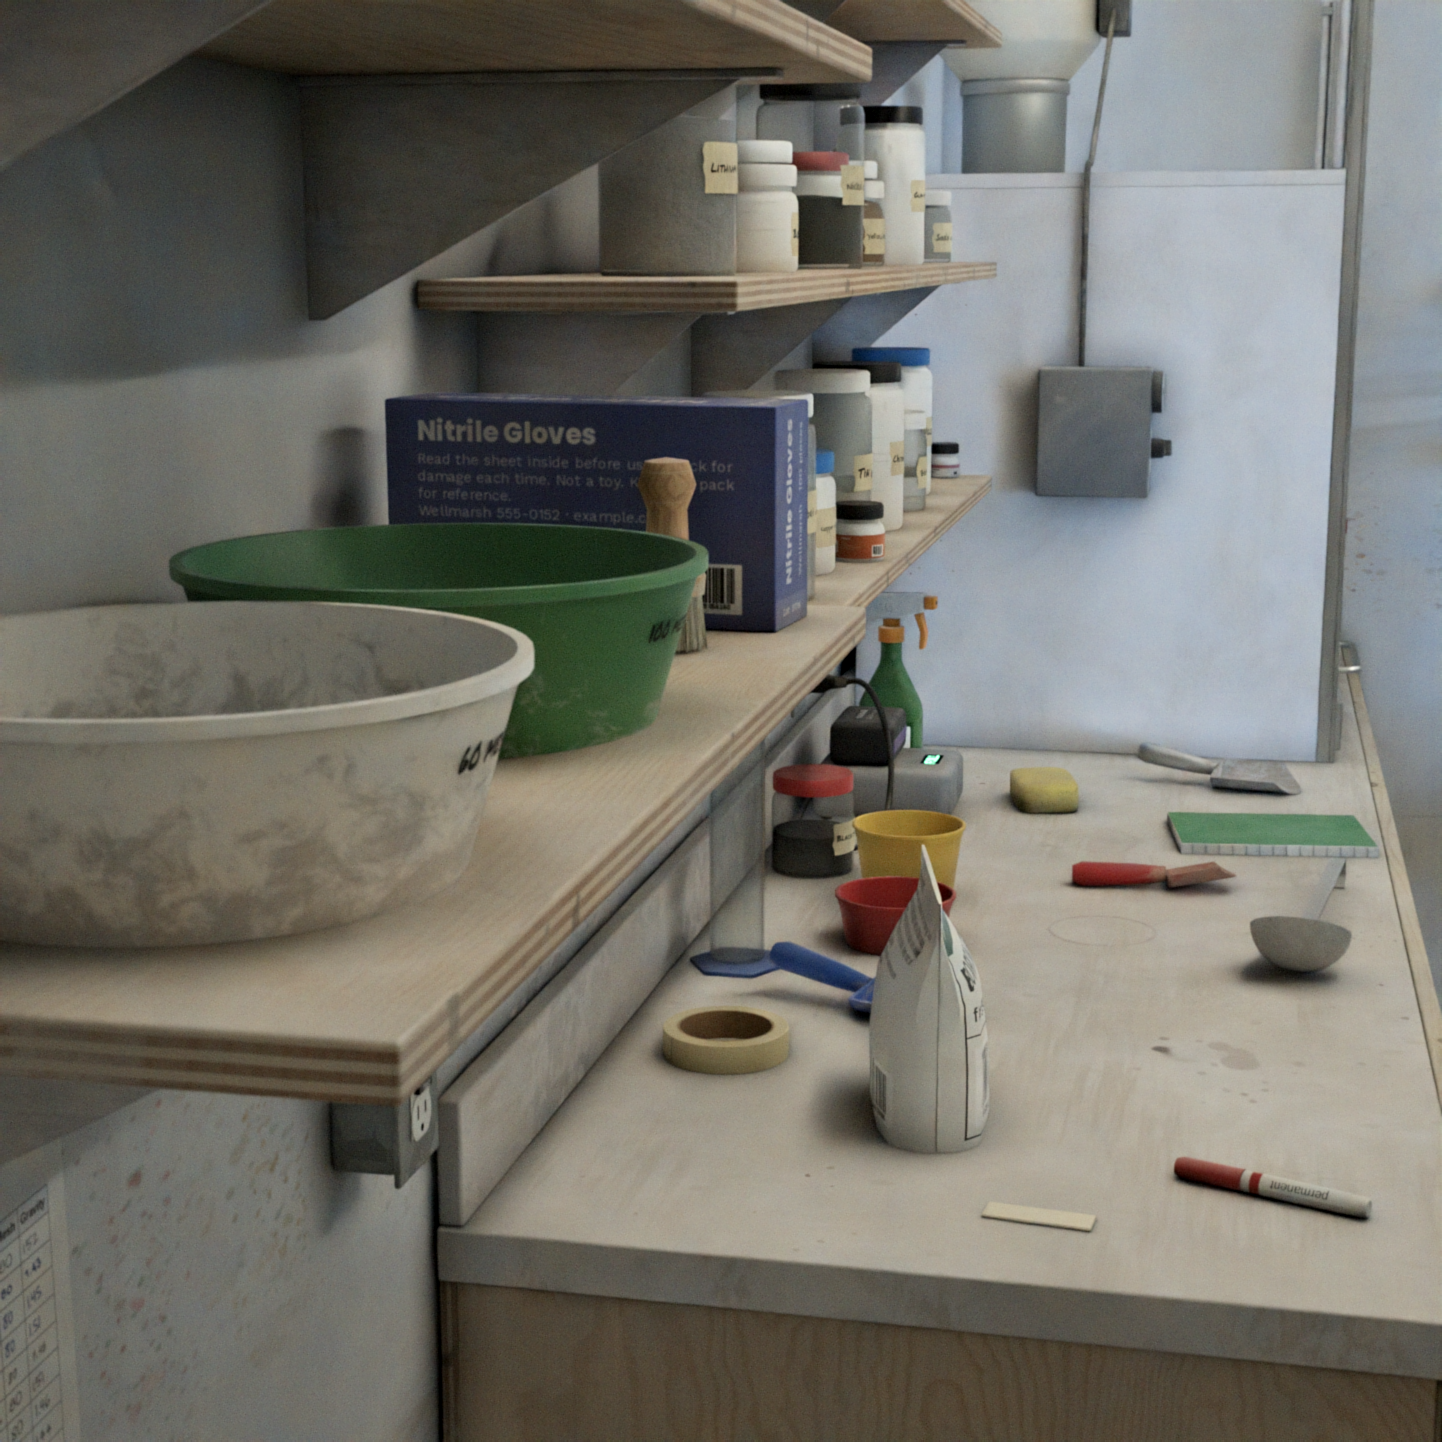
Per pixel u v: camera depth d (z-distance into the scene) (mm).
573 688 987
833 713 2972
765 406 1280
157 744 690
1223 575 2989
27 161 1013
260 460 1263
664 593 1008
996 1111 1801
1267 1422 1490
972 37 2682
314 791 716
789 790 2452
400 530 1166
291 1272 1354
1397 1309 1468
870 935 2191
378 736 722
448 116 1272
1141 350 2957
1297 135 3818
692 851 2223
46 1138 801
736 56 1153
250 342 1245
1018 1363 1520
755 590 1300
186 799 701
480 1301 1596
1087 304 2961
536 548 1165
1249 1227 1589
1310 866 2508
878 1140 1743
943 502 2617
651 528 1233
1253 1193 1640
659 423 1299
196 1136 1220
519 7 915
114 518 1103
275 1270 1330
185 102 1159
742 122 2406
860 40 2714
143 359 1125
